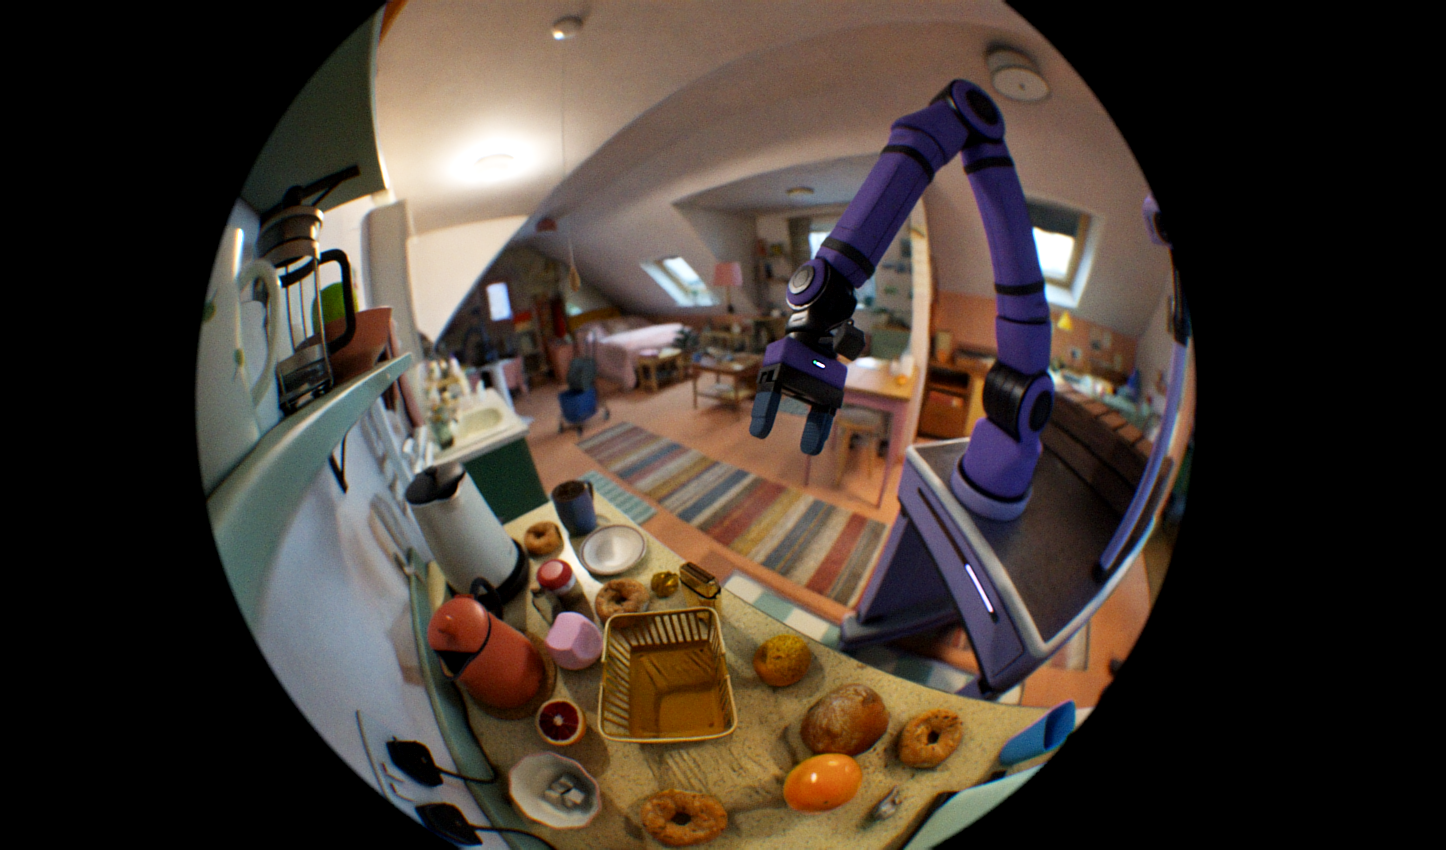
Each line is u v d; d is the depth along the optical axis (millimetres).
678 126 1647
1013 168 178
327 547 142
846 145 1397
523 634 310
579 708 221
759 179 2115
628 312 6174
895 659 770
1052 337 1344
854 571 1262
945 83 597
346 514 223
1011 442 326
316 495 158
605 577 465
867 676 245
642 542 528
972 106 151
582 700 254
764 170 1920
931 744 107
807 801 87
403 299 712
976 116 158
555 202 2853
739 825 87
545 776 128
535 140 1001
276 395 62
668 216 2911
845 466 2106
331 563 136
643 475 2306
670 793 128
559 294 5354
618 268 4479
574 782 127
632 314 6194
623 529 565
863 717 165
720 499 1962
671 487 2136
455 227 1741
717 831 76
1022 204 196
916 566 695
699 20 414
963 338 2052
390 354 497
